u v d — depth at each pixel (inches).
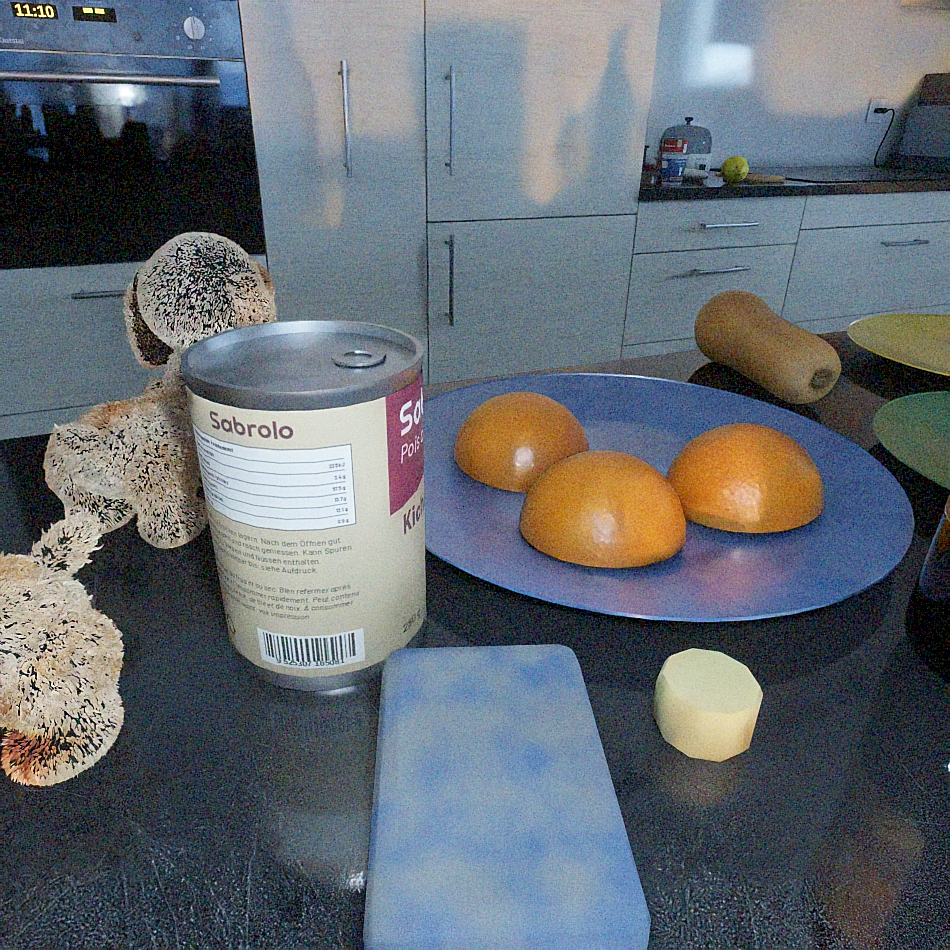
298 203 61.75
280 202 61.14
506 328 75.14
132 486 11.96
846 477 14.70
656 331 83.25
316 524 8.61
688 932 7.00
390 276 67.76
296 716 9.37
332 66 58.35
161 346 14.72
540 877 5.98
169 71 53.65
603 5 64.98
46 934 6.87
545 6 63.00
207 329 13.54
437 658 8.33
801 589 11.12
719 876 7.52
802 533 13.00
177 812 8.07
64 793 8.26
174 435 12.59
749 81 100.43
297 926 6.98
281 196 60.97
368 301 67.93
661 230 77.66
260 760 8.73
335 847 7.73
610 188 73.06
